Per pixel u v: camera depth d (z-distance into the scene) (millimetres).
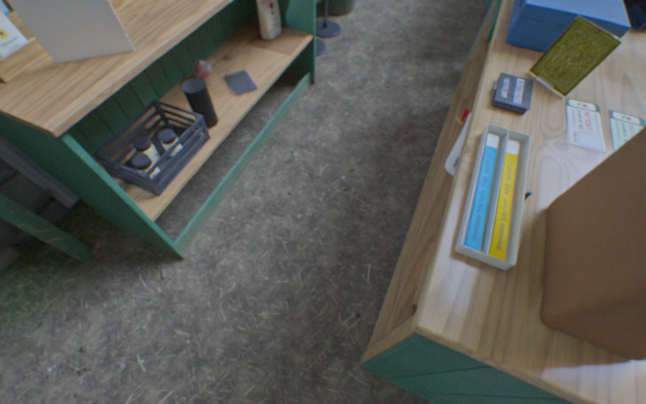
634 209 286
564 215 401
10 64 748
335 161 1688
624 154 330
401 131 1813
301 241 1427
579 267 332
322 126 1837
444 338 358
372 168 1661
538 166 498
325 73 2124
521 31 659
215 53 1666
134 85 1307
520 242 424
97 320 1235
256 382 1116
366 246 1412
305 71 1996
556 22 621
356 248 1407
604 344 337
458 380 561
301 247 1411
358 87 2036
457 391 655
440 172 1056
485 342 354
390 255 1387
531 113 567
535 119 559
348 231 1454
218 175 1639
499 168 481
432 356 498
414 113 1887
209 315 1247
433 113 1899
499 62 656
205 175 1640
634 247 272
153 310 1257
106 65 792
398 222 1479
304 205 1534
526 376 340
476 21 2508
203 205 1429
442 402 902
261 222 1482
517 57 666
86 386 1109
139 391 1101
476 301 380
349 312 1252
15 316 1241
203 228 1465
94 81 755
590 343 353
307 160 1693
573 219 376
